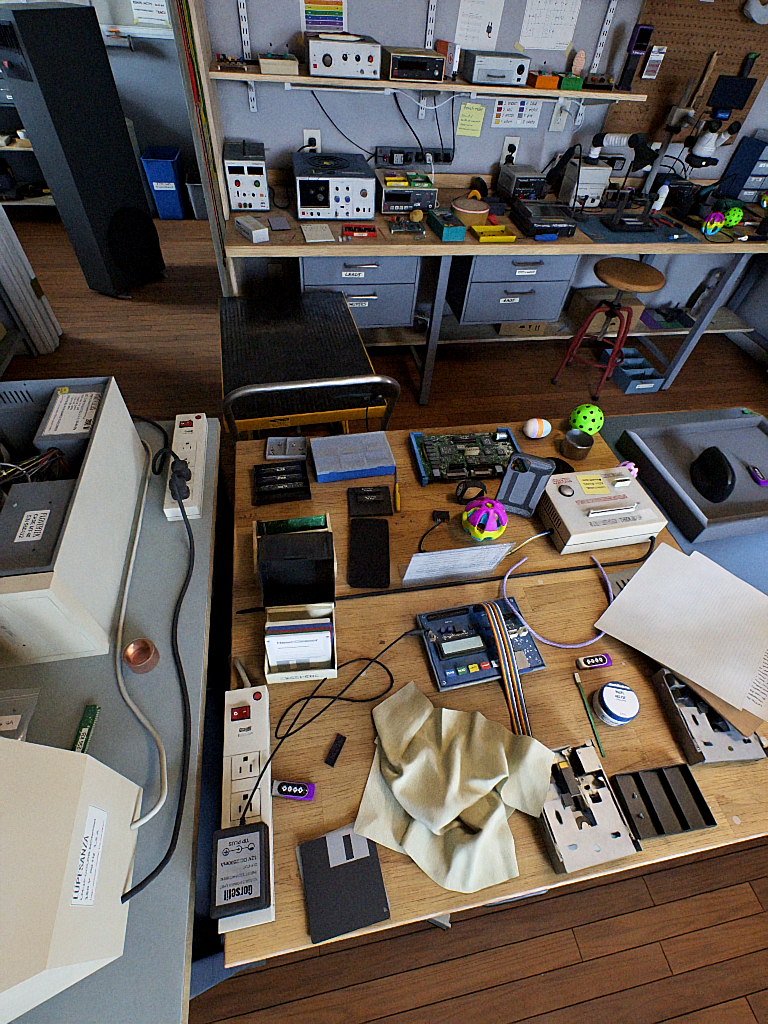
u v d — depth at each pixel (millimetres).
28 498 643
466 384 2551
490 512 849
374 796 619
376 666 734
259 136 1973
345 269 1816
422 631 751
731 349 2983
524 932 1119
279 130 1970
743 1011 1056
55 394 789
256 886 492
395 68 1655
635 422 1175
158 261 3072
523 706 702
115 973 473
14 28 2002
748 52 2033
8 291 2229
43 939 341
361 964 1065
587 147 2221
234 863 503
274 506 928
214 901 482
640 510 894
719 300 2236
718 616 815
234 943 521
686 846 607
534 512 962
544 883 573
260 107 1905
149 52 3272
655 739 690
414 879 567
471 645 742
